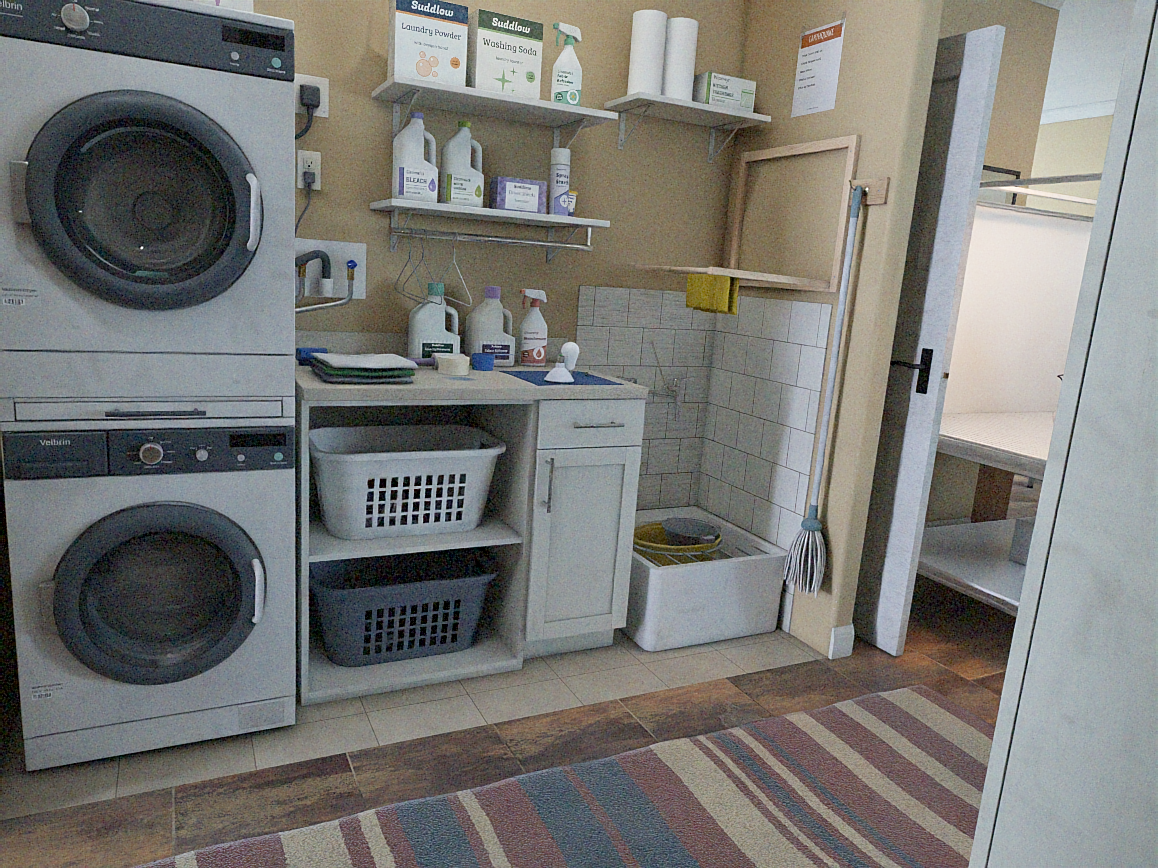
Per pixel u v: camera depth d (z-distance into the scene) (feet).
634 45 9.046
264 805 6.048
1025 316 12.031
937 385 8.607
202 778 6.304
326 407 8.770
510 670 8.319
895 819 6.370
